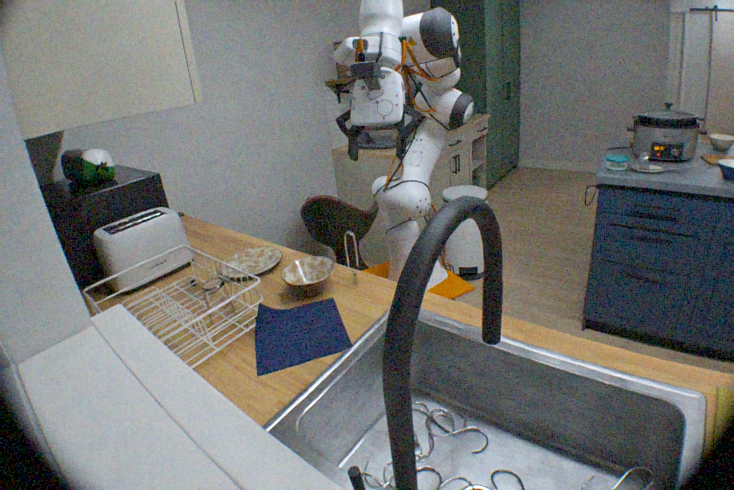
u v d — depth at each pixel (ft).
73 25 1.719
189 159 6.393
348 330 2.763
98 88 1.873
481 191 8.240
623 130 13.466
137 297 3.451
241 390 2.286
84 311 1.704
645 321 5.670
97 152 4.003
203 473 0.994
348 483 1.659
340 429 2.375
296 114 8.215
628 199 5.298
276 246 4.261
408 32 2.425
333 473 1.714
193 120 6.360
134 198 4.085
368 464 2.374
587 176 14.240
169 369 1.425
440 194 10.131
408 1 11.159
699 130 5.478
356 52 2.125
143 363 1.463
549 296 7.537
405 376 0.922
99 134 5.178
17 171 1.420
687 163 5.488
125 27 1.933
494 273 1.471
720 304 4.873
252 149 7.415
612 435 2.071
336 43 8.649
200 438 1.113
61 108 1.740
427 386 2.935
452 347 2.669
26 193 1.459
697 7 16.782
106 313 1.834
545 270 8.463
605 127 13.829
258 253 4.073
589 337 6.269
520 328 2.581
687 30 17.439
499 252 1.436
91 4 1.770
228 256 4.135
